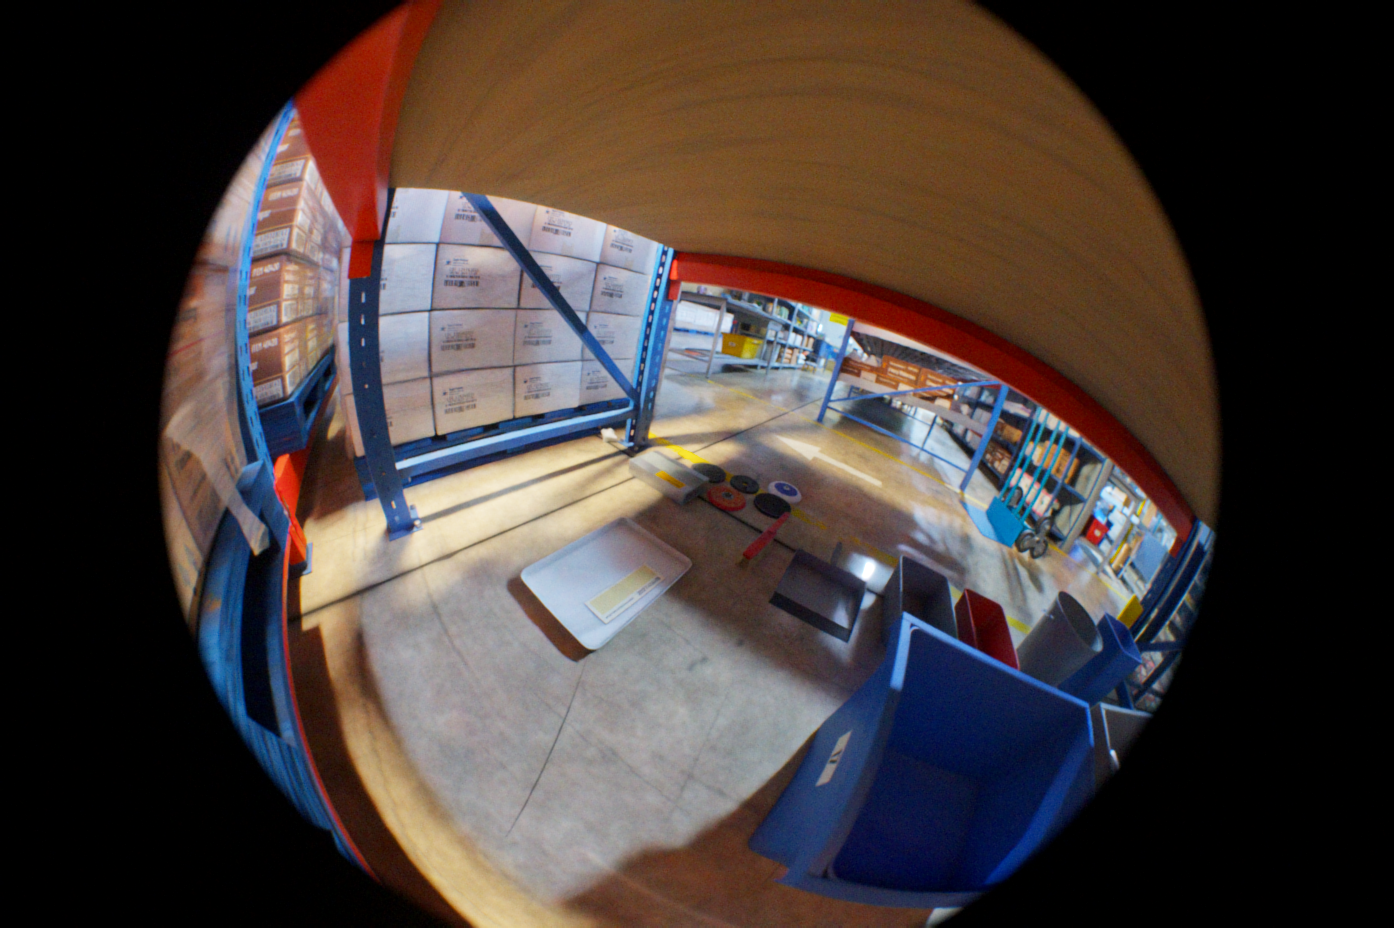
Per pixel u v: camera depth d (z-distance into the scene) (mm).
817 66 82
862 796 118
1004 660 401
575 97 151
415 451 693
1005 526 1241
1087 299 113
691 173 342
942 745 251
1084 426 331
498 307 766
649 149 277
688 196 442
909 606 714
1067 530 1186
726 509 1037
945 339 572
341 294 335
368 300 322
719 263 912
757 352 4668
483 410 871
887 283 600
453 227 513
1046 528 949
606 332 1172
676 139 246
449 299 621
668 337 1973
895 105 90
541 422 1085
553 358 1027
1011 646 408
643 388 1197
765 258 799
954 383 1849
